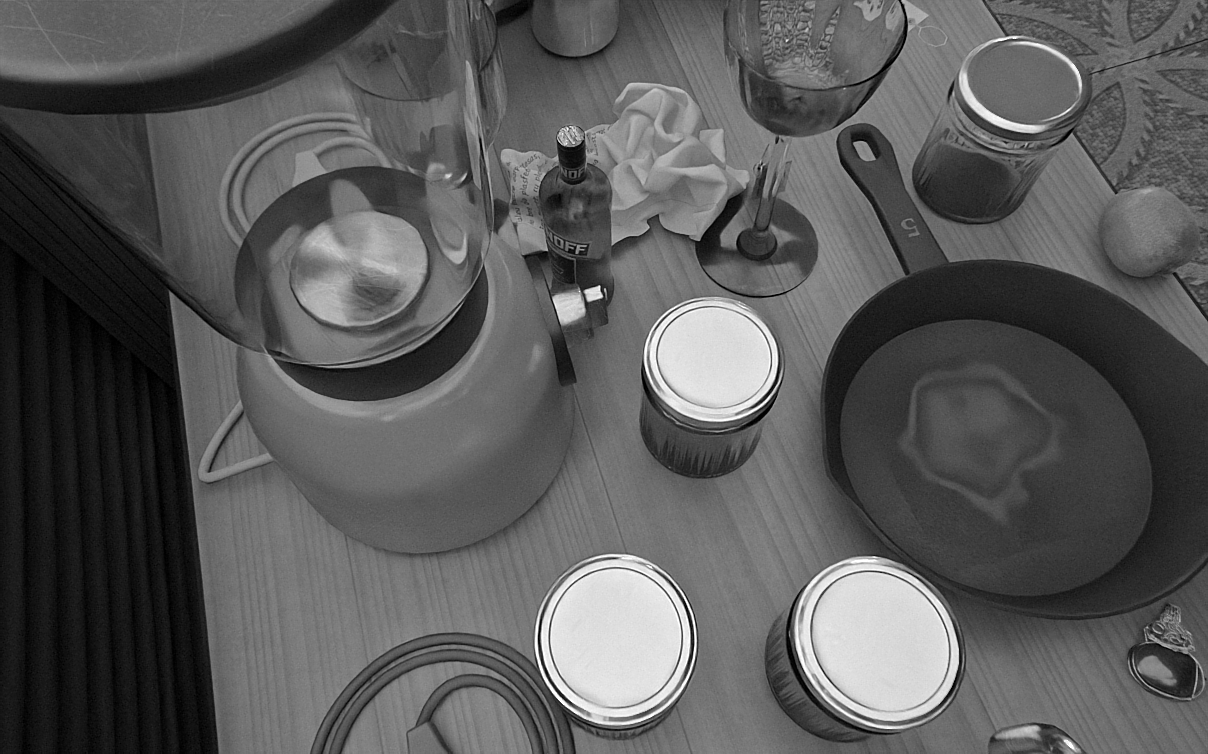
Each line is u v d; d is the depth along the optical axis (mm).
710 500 519
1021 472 518
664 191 580
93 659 609
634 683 387
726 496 520
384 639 490
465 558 508
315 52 197
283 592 503
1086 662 478
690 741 465
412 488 416
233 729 473
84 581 626
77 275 689
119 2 191
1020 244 590
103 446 708
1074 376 543
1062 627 486
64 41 187
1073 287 528
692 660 391
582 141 441
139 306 741
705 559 505
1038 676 475
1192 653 480
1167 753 460
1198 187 1492
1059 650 481
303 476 422
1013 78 531
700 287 582
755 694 474
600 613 400
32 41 187
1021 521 506
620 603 401
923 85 650
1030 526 504
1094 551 498
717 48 671
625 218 598
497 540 512
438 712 474
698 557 505
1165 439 513
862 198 609
